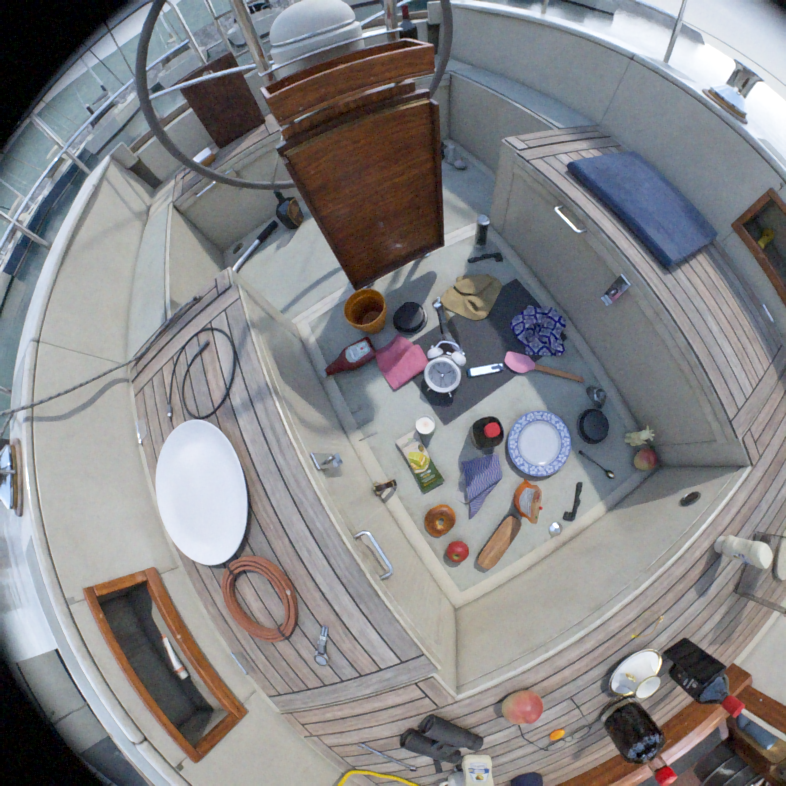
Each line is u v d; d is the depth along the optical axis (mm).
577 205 614
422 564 840
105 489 356
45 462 213
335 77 259
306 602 450
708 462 646
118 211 508
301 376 797
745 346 541
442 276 1026
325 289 1024
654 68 375
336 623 443
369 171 535
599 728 372
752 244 513
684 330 545
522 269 1033
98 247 433
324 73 243
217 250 1037
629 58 405
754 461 487
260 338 587
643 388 809
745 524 460
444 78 816
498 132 915
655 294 567
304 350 959
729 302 565
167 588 391
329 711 393
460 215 1084
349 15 206
